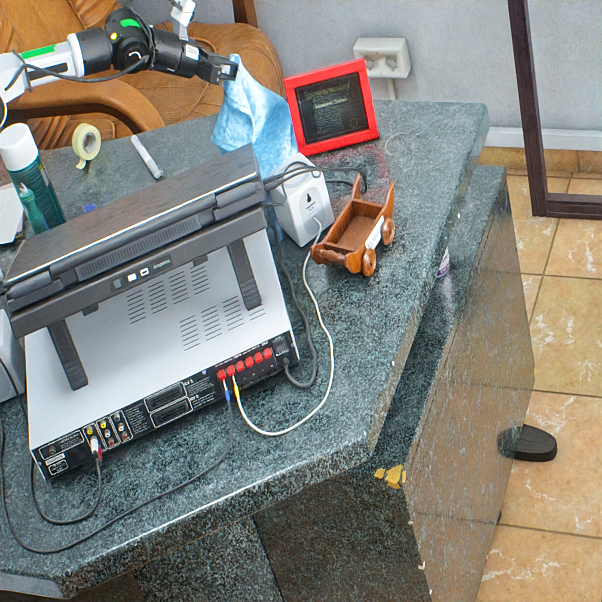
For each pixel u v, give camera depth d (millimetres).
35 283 1764
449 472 2218
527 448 2715
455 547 2275
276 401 1868
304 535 2150
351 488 2032
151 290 1975
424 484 2093
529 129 3105
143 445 1855
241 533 2159
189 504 1764
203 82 3052
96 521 1772
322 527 2120
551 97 3231
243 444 1822
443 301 2232
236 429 1844
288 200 2033
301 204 2053
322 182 2068
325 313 1977
